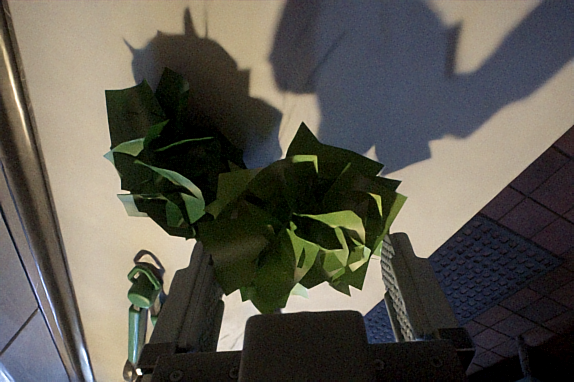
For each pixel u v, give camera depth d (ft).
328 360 0.261
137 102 0.620
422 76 0.569
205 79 0.632
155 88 0.660
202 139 0.606
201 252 0.541
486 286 5.112
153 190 0.647
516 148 0.632
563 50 0.513
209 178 0.619
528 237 4.328
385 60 0.561
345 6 0.517
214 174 0.658
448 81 0.569
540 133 0.605
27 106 0.791
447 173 0.692
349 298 1.055
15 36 0.673
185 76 0.634
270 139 0.700
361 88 0.599
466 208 0.745
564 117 0.580
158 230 0.966
